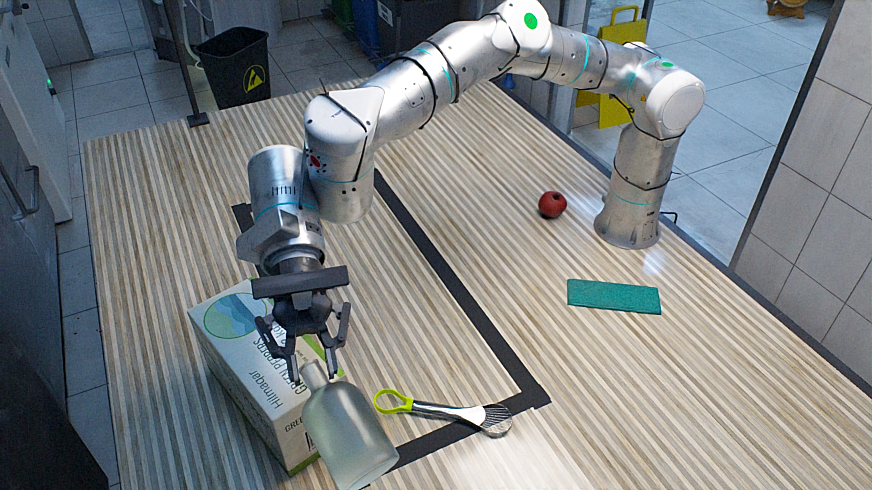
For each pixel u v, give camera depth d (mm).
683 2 4741
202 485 1035
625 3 4722
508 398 1162
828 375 1192
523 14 1032
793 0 4426
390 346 1258
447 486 1033
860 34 1672
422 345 1259
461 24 1004
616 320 1305
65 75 3887
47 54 3917
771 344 1252
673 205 2835
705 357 1229
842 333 2000
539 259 1448
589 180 1682
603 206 1596
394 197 1630
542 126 1895
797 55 4033
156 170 1734
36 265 2090
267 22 4060
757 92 3648
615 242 1476
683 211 2802
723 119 3413
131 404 1156
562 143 1822
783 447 1078
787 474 1040
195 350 1252
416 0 3313
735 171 3037
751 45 4148
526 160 1756
